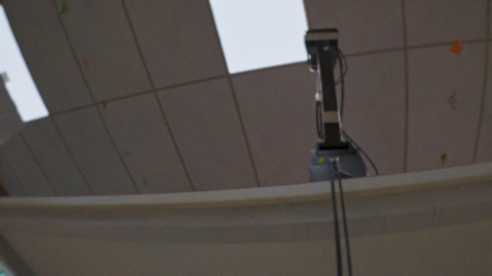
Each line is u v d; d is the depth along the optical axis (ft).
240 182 8.556
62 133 8.831
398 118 6.767
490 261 1.255
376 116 6.848
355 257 1.359
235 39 6.470
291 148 7.697
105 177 9.461
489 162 1.055
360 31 5.937
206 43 6.651
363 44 6.064
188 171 8.672
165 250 1.571
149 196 1.445
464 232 1.180
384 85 6.432
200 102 7.455
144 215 1.375
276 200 1.246
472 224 1.149
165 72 7.186
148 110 7.827
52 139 9.056
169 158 8.544
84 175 9.626
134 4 6.406
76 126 8.568
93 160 9.165
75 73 7.611
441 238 1.218
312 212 1.155
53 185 10.300
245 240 1.234
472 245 1.214
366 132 7.106
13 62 7.726
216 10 6.200
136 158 8.774
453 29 5.477
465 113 6.348
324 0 5.754
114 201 1.472
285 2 5.887
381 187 1.130
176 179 8.917
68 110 8.299
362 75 6.416
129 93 7.655
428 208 1.005
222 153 8.140
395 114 6.731
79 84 7.773
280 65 6.593
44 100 8.287
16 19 7.002
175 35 6.662
